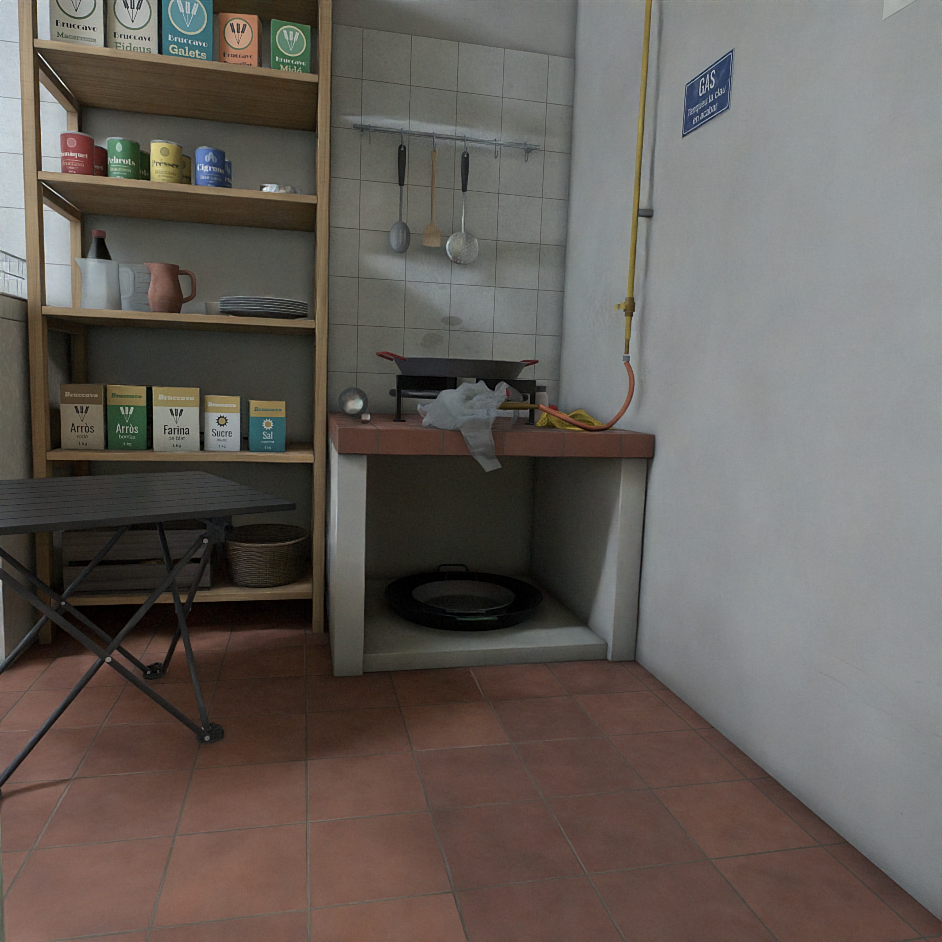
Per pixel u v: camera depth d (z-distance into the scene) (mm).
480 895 1036
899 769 1092
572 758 1426
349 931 960
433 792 1291
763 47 1433
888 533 1117
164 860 1086
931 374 1043
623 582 1911
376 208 2342
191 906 994
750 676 1455
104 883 1033
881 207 1136
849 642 1194
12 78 2076
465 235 2349
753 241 1459
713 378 1596
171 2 1855
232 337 2299
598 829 1201
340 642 1762
